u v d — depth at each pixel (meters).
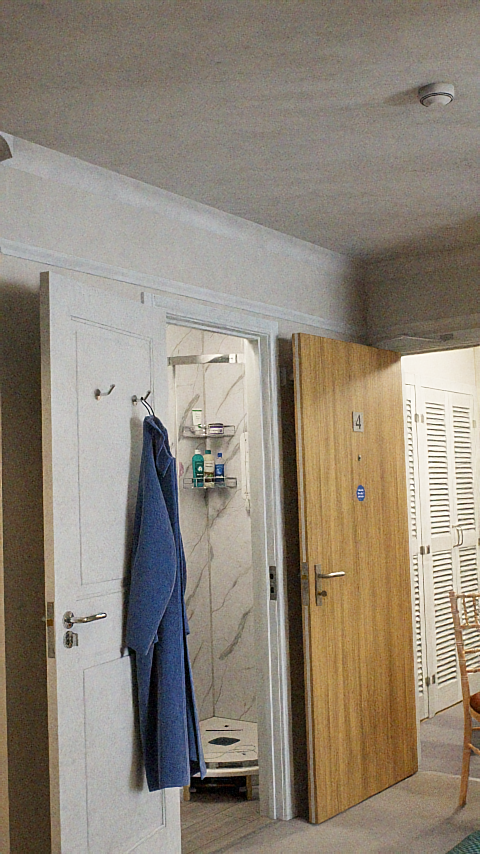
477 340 4.376
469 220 3.947
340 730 3.975
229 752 4.443
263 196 3.547
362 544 4.214
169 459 3.080
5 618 2.808
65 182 3.123
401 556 4.483
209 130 2.884
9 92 2.561
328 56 2.412
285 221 3.884
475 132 2.963
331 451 4.067
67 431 2.787
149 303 3.405
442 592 5.833
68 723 2.701
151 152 3.053
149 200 3.441
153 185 3.380
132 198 3.375
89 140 2.931
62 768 2.660
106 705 2.896
